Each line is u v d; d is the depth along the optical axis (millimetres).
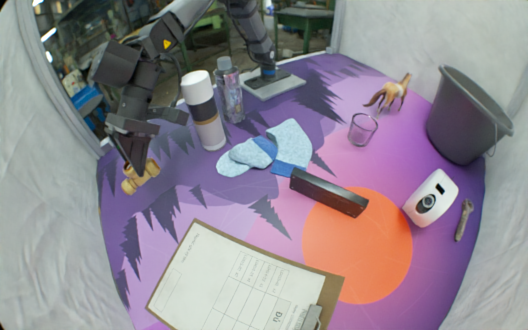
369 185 393
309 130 505
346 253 307
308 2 2846
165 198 388
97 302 171
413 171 410
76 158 348
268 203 378
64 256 161
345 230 335
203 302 257
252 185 405
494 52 218
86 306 139
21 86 110
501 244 149
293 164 427
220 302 259
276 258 308
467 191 353
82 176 346
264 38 478
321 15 1420
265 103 589
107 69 171
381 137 487
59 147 268
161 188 405
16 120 105
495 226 206
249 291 272
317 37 3568
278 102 590
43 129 206
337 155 449
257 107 577
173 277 281
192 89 318
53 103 263
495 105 281
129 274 277
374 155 446
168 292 262
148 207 374
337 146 467
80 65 2505
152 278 279
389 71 739
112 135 251
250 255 312
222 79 412
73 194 278
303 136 472
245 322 238
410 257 283
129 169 280
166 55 254
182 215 364
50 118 244
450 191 233
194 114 369
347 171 419
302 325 227
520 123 190
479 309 103
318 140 481
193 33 3110
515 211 144
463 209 315
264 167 421
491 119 212
